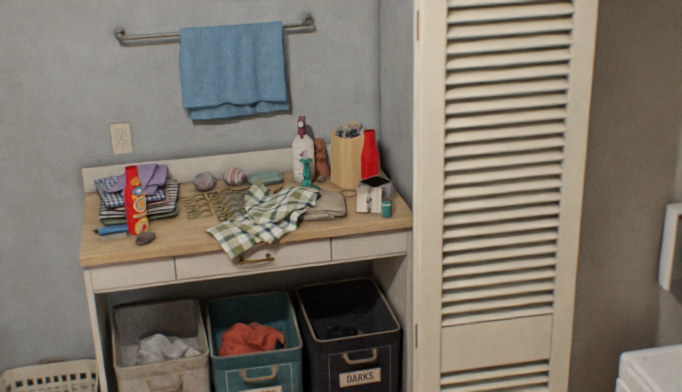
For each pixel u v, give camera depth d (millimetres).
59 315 3586
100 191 3196
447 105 1955
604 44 2111
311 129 3522
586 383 2464
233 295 3712
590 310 2378
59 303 3567
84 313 3605
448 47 1904
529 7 1909
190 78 3232
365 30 3424
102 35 3232
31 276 3503
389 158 3476
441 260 2078
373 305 3678
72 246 3493
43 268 3501
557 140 2028
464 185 2037
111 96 3316
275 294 3587
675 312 2438
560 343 2223
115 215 3098
